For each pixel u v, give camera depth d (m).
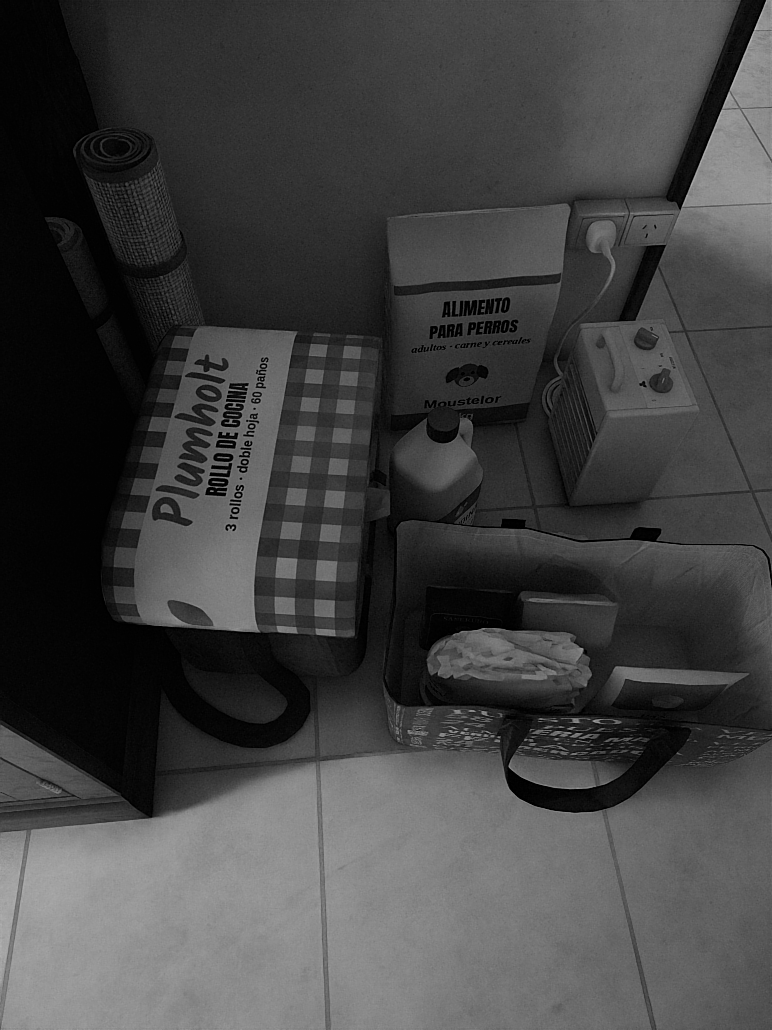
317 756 0.936
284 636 0.837
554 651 0.781
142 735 0.881
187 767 0.927
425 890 0.858
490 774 0.928
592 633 0.874
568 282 1.143
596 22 0.819
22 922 0.835
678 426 0.967
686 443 1.208
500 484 1.160
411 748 0.943
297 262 1.063
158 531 0.646
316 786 0.917
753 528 1.125
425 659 1.003
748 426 1.229
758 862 0.880
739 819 0.905
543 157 0.955
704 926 0.844
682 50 0.854
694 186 1.570
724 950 0.832
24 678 0.606
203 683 0.984
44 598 0.657
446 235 0.933
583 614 0.868
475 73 0.855
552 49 0.839
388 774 0.926
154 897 0.850
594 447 0.995
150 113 0.859
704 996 0.808
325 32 0.802
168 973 0.812
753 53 1.862
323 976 0.812
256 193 0.961
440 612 0.899
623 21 0.820
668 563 0.901
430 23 0.804
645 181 1.000
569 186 0.996
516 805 0.909
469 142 0.928
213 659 0.910
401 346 1.028
